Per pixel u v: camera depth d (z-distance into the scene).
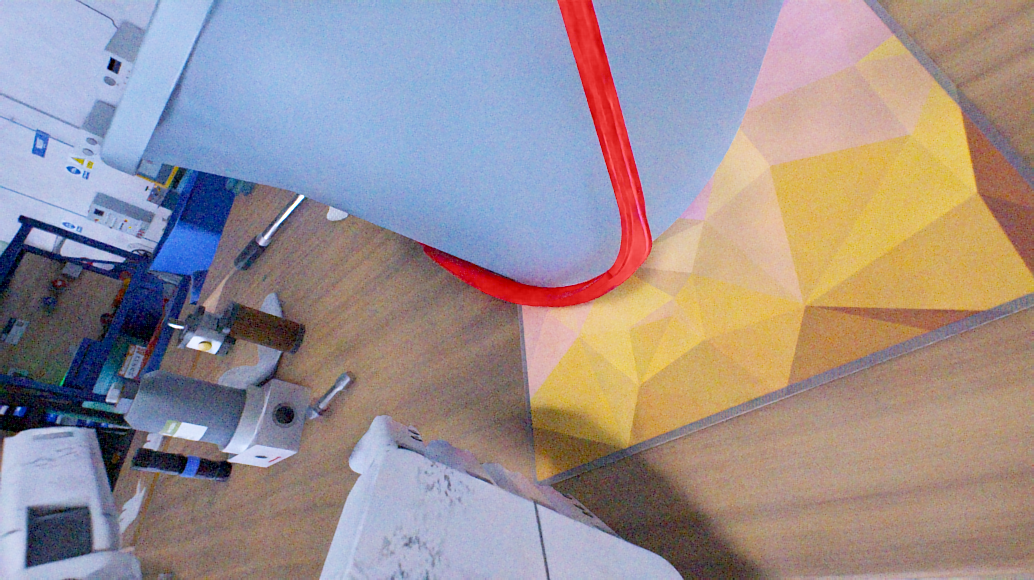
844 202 0.254
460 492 0.113
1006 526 0.176
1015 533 0.174
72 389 3.114
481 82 0.231
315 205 0.995
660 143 0.287
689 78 0.281
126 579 0.078
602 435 0.309
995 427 0.187
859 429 0.217
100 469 0.103
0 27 5.799
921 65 0.250
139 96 0.205
